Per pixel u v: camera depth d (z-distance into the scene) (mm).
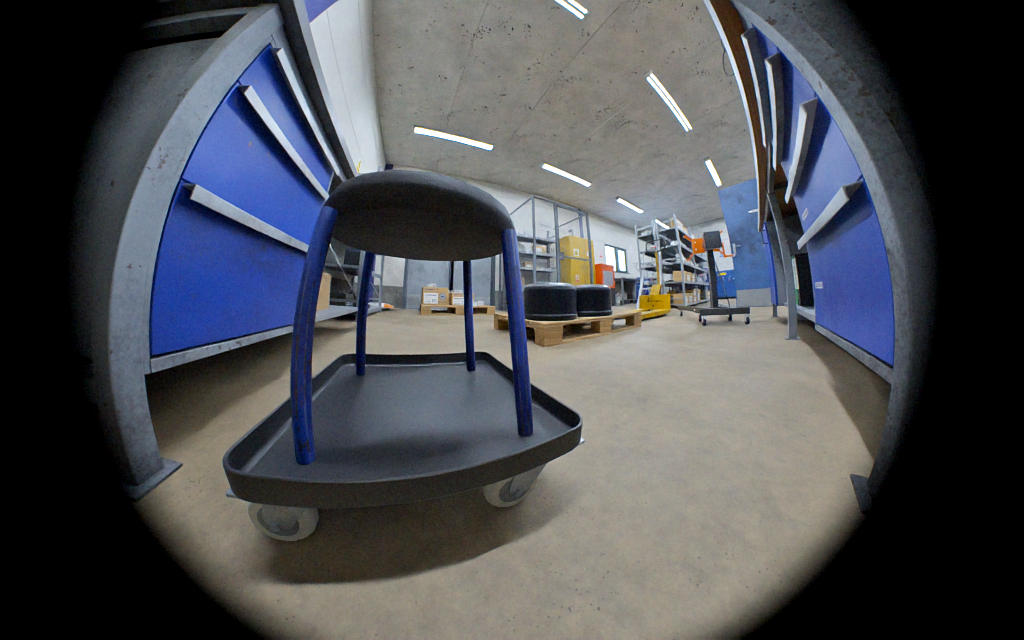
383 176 163
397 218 194
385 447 157
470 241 289
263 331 309
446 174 4308
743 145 2064
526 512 158
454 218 201
